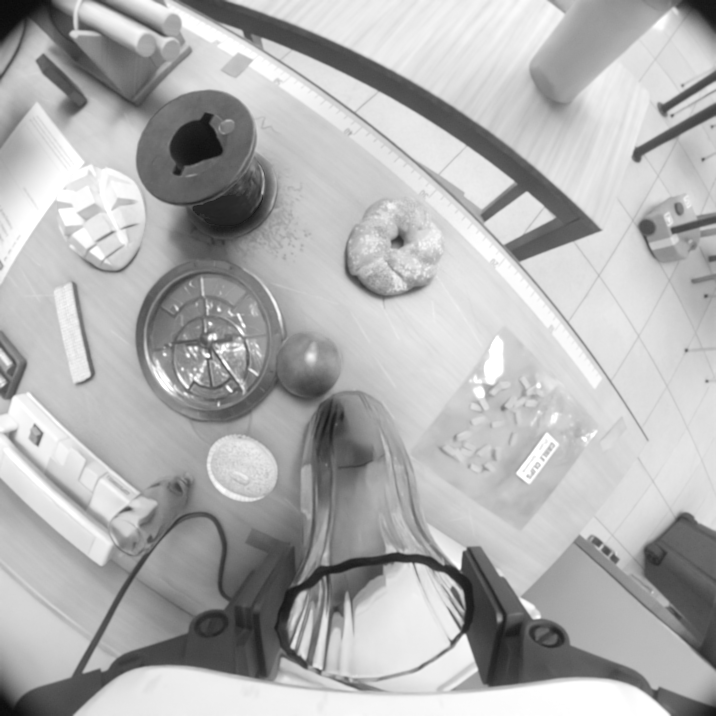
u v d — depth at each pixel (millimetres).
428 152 1050
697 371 1350
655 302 1249
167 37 145
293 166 239
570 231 386
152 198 229
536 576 330
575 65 243
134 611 240
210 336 236
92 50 138
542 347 285
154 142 152
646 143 1030
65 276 227
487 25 284
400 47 281
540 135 313
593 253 1175
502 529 310
